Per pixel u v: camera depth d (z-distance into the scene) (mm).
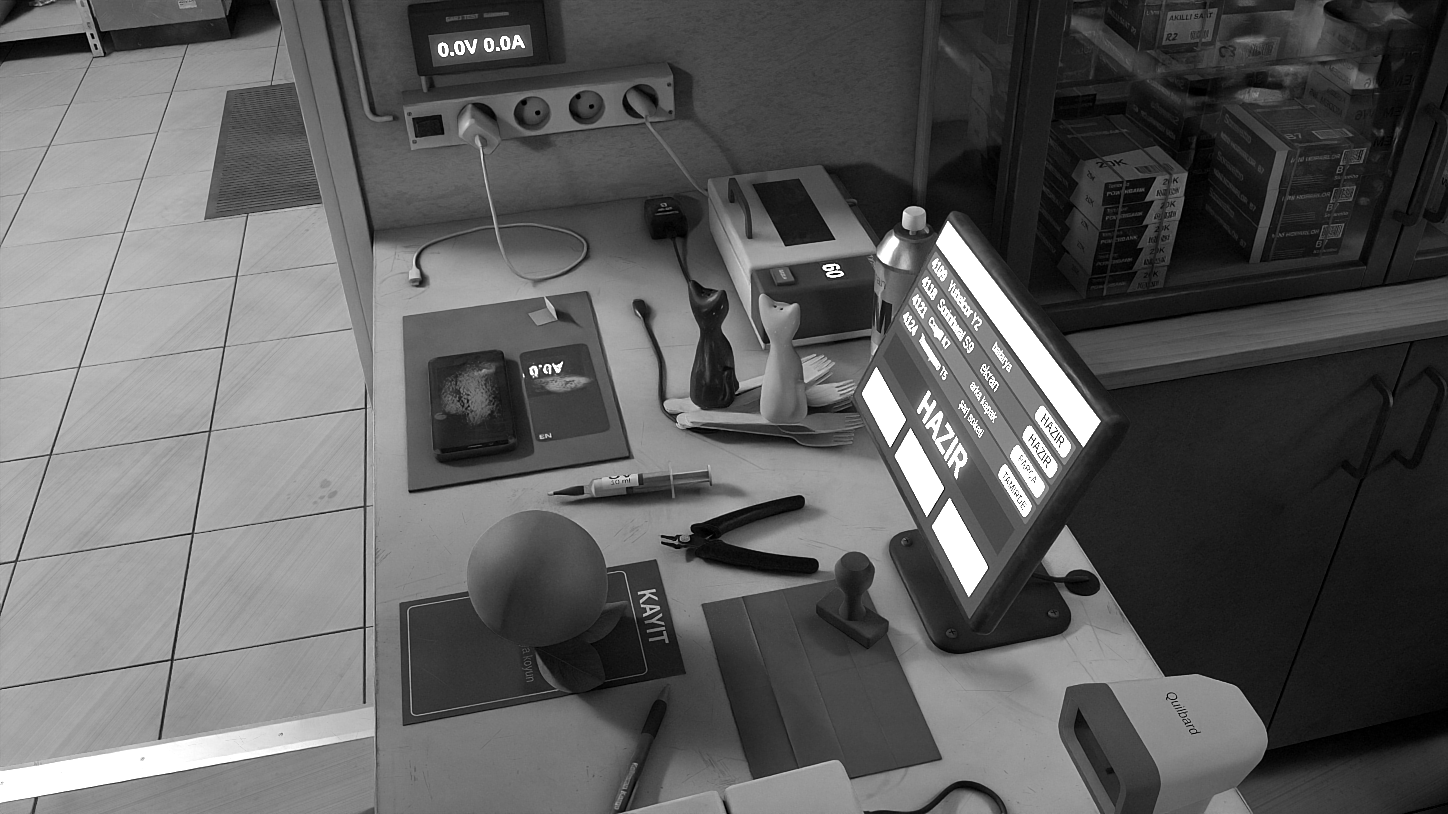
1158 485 1460
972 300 859
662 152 1455
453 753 844
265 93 4157
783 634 922
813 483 1059
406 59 1325
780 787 722
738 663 901
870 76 1456
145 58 4464
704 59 1399
